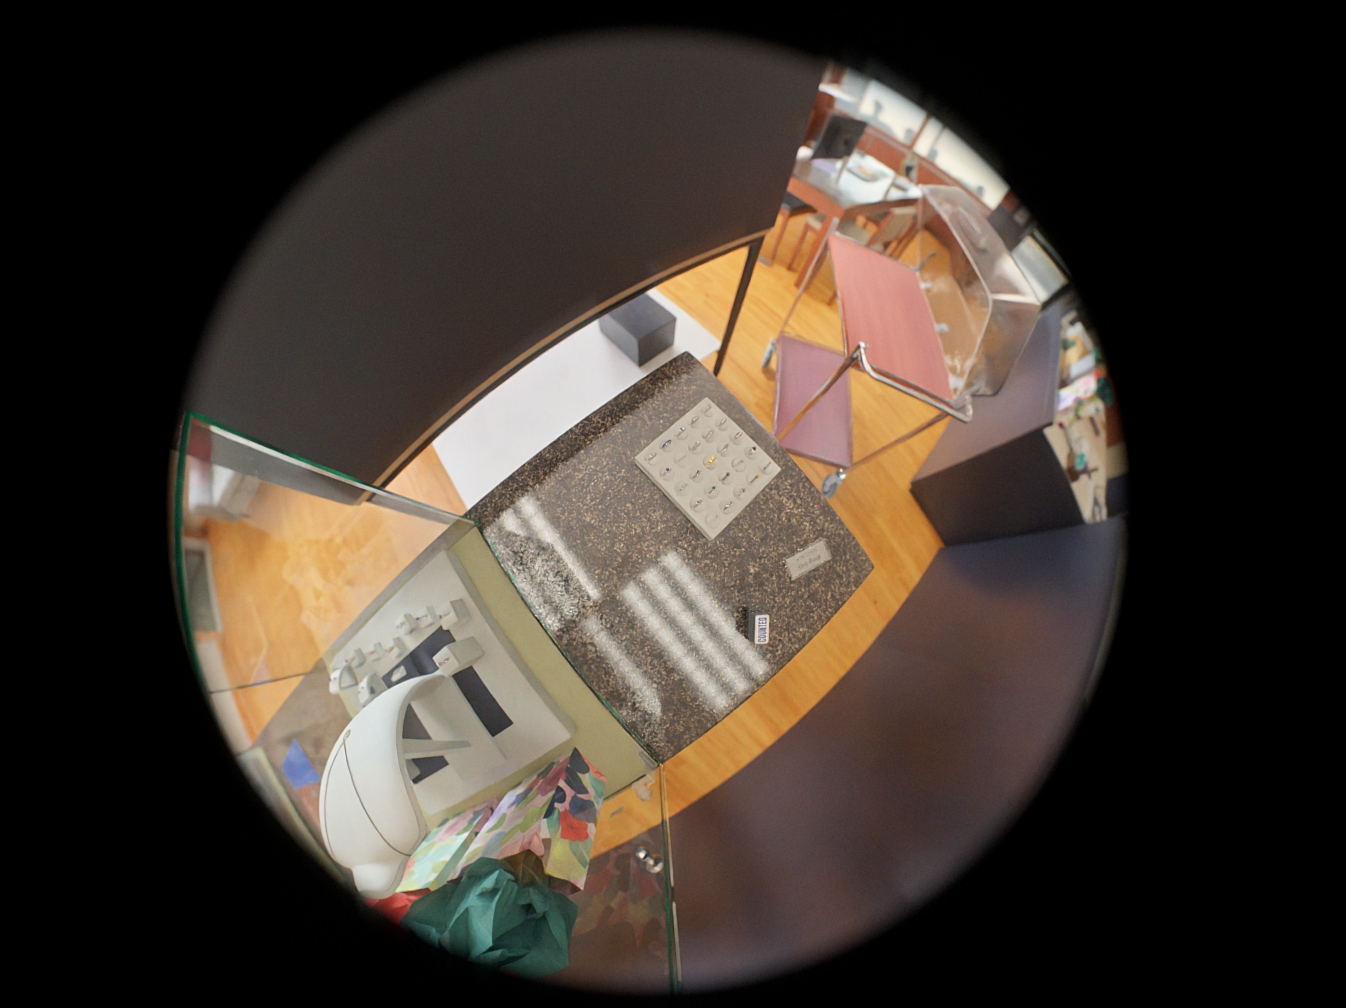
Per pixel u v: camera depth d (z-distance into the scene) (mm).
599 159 329
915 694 840
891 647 1171
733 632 490
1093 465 598
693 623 493
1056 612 503
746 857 700
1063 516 640
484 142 217
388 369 406
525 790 360
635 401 574
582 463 549
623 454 552
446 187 242
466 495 1248
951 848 297
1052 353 720
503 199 309
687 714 461
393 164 171
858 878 401
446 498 1481
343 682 409
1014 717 431
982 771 401
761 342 1679
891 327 707
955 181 1434
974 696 611
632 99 248
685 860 824
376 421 460
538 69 155
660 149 358
